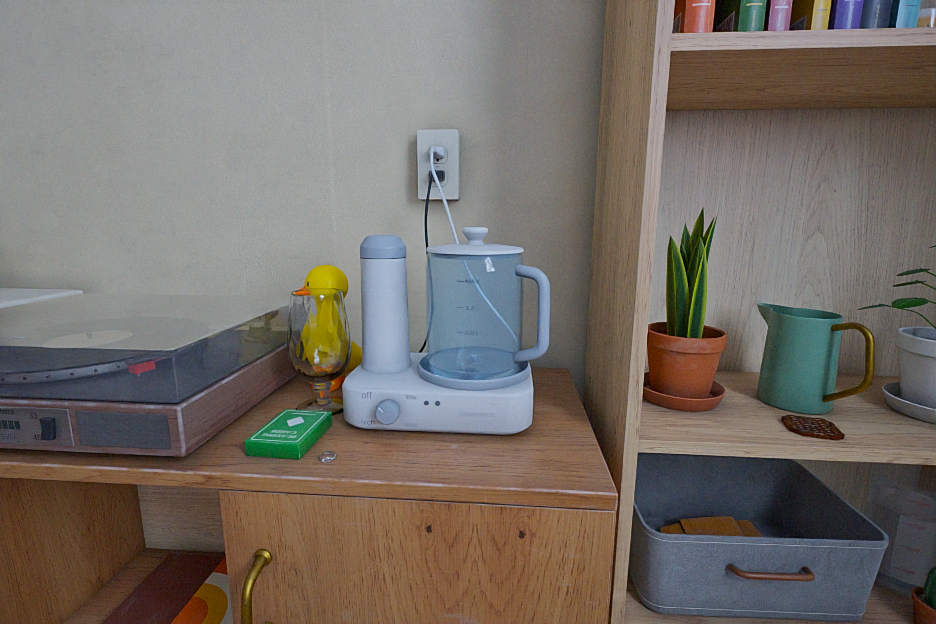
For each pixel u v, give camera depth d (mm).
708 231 659
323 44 814
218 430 563
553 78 795
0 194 917
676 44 485
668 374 664
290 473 502
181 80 846
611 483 487
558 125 809
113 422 501
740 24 518
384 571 512
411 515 496
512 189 836
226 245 899
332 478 494
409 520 497
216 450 550
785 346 653
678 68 543
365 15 800
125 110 865
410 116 826
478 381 573
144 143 874
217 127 857
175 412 495
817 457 558
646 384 743
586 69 788
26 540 753
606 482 488
